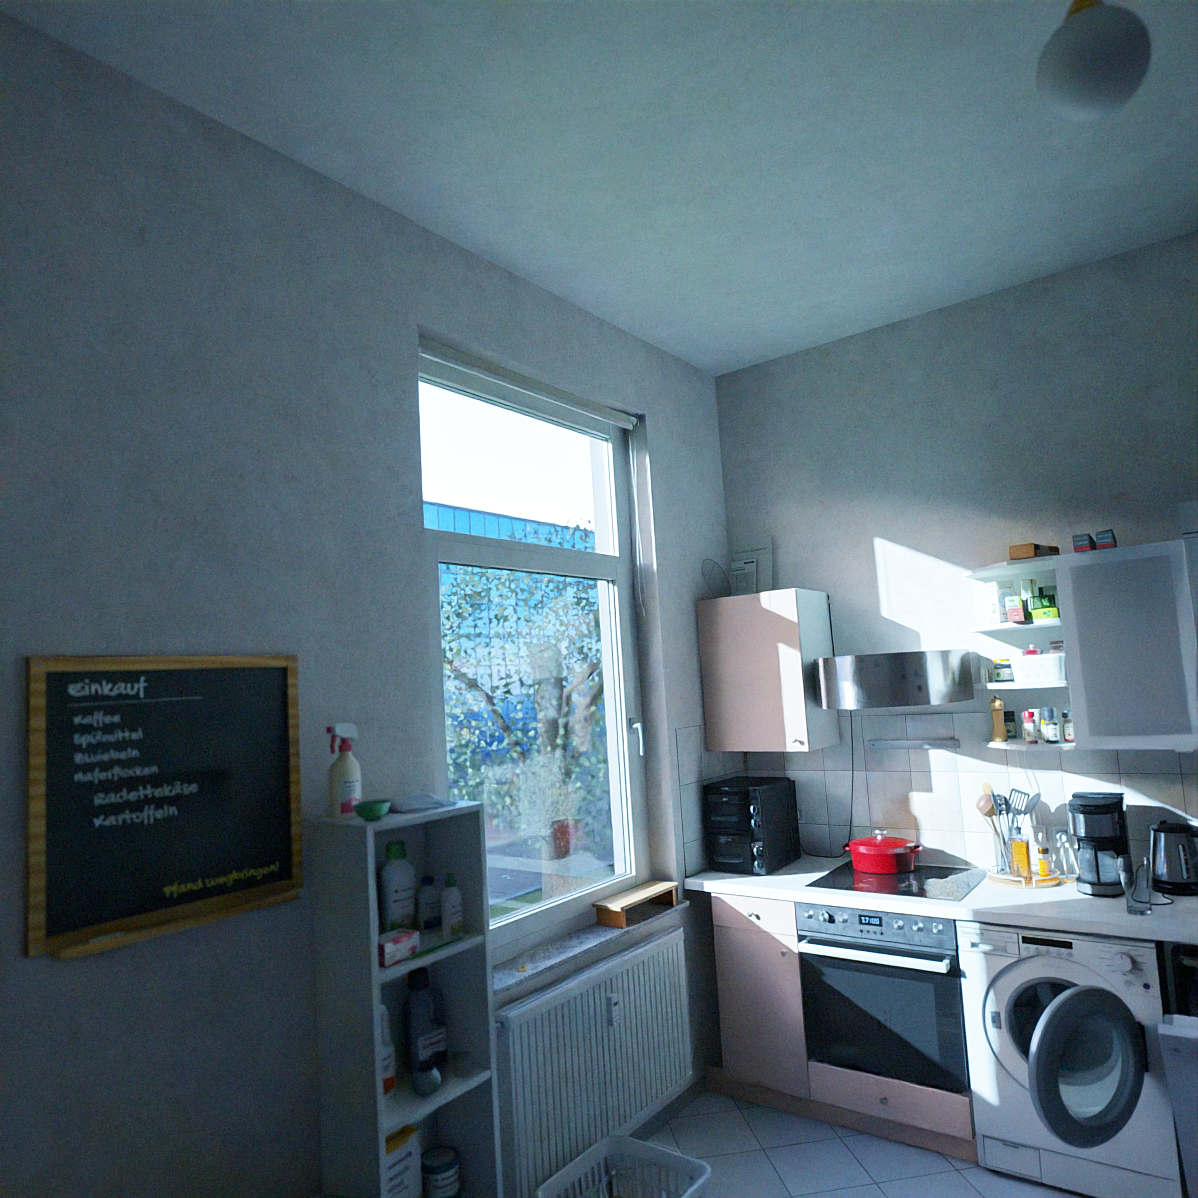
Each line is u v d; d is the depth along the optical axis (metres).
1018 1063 2.772
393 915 2.229
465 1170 2.302
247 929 2.015
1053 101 1.622
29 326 1.775
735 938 3.415
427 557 2.754
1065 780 3.251
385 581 2.467
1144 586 2.818
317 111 2.179
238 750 2.037
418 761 2.492
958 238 3.038
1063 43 1.561
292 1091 2.058
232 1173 1.917
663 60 2.076
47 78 1.854
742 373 4.209
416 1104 2.087
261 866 2.050
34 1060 1.635
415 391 2.644
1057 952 2.696
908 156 2.528
